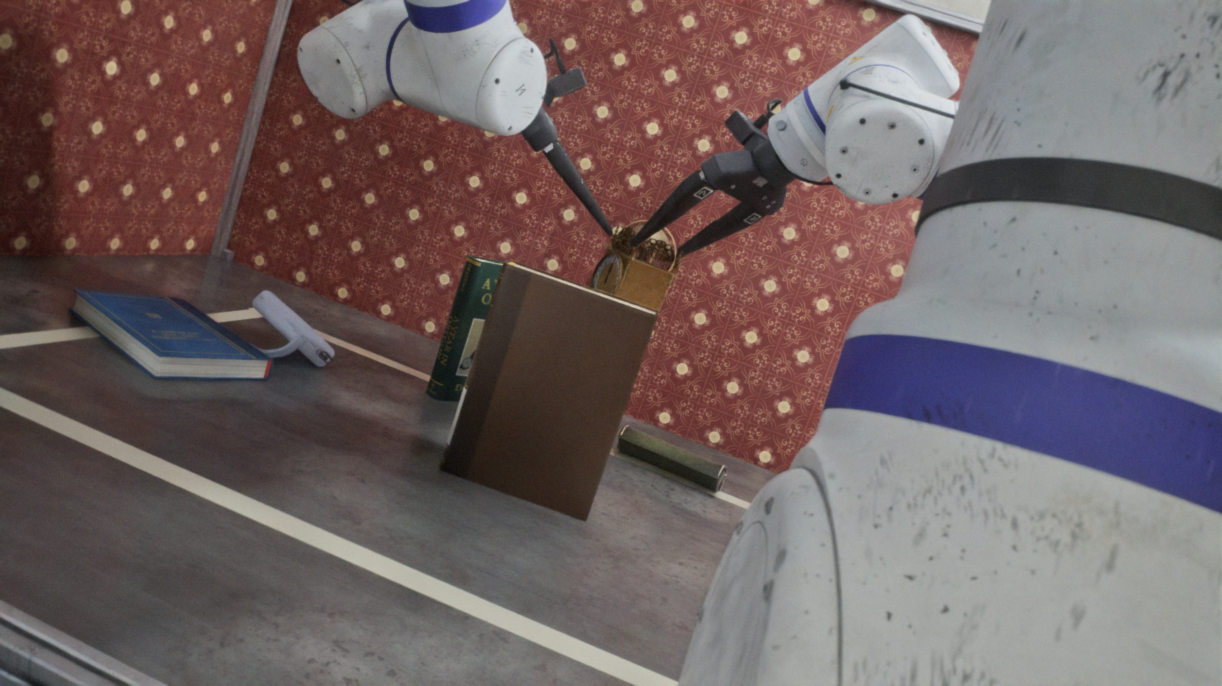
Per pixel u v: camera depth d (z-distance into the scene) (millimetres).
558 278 1049
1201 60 273
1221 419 246
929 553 260
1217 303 264
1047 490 249
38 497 705
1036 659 242
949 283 300
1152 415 246
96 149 1373
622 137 1554
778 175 1041
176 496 783
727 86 1508
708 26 1505
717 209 1531
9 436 783
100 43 1309
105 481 766
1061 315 263
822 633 247
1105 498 245
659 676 762
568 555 940
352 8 955
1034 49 304
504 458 1041
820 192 1492
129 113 1411
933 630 252
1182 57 274
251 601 669
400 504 924
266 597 681
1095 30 289
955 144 330
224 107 1618
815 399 1528
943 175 325
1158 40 278
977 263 294
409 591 761
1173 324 262
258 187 1713
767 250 1520
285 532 787
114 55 1341
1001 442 257
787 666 244
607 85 1551
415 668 657
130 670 509
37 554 634
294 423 1040
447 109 915
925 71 924
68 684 487
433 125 1626
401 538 851
